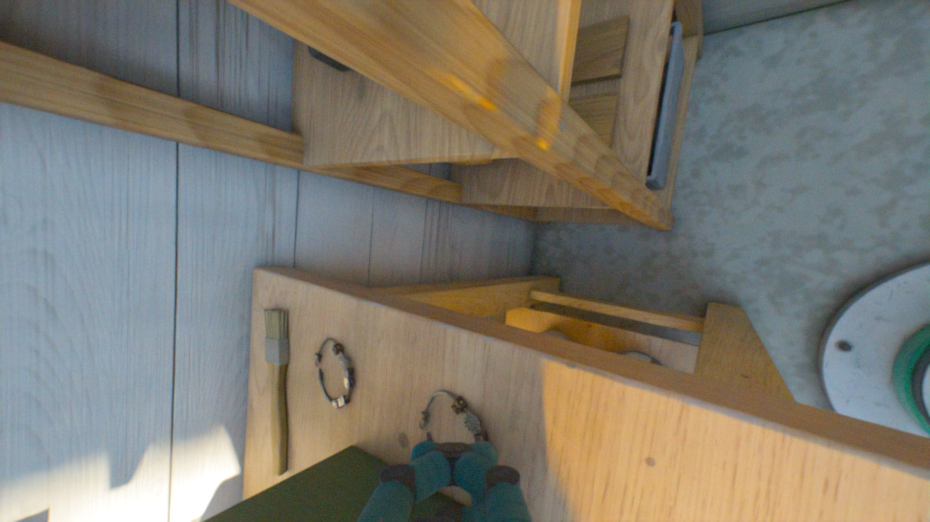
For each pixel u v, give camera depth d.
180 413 0.435
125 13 0.354
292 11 0.121
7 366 0.326
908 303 0.687
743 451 0.166
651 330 0.986
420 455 0.198
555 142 0.259
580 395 0.211
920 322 0.680
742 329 0.568
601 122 0.564
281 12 0.122
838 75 0.768
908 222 0.715
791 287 0.815
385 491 0.158
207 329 0.445
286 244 0.510
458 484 0.184
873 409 0.716
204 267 0.433
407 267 0.716
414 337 0.294
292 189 0.506
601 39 0.562
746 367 0.362
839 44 0.767
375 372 0.325
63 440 0.360
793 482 0.156
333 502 0.265
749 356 0.406
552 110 0.248
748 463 0.165
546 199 0.640
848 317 0.732
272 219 0.490
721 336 0.499
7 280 0.319
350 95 0.403
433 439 0.283
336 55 0.148
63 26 0.325
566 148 0.278
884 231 0.733
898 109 0.721
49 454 0.355
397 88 0.176
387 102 0.366
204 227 0.428
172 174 0.397
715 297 0.898
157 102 0.346
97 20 0.341
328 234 0.562
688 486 0.179
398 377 0.307
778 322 0.829
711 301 0.903
